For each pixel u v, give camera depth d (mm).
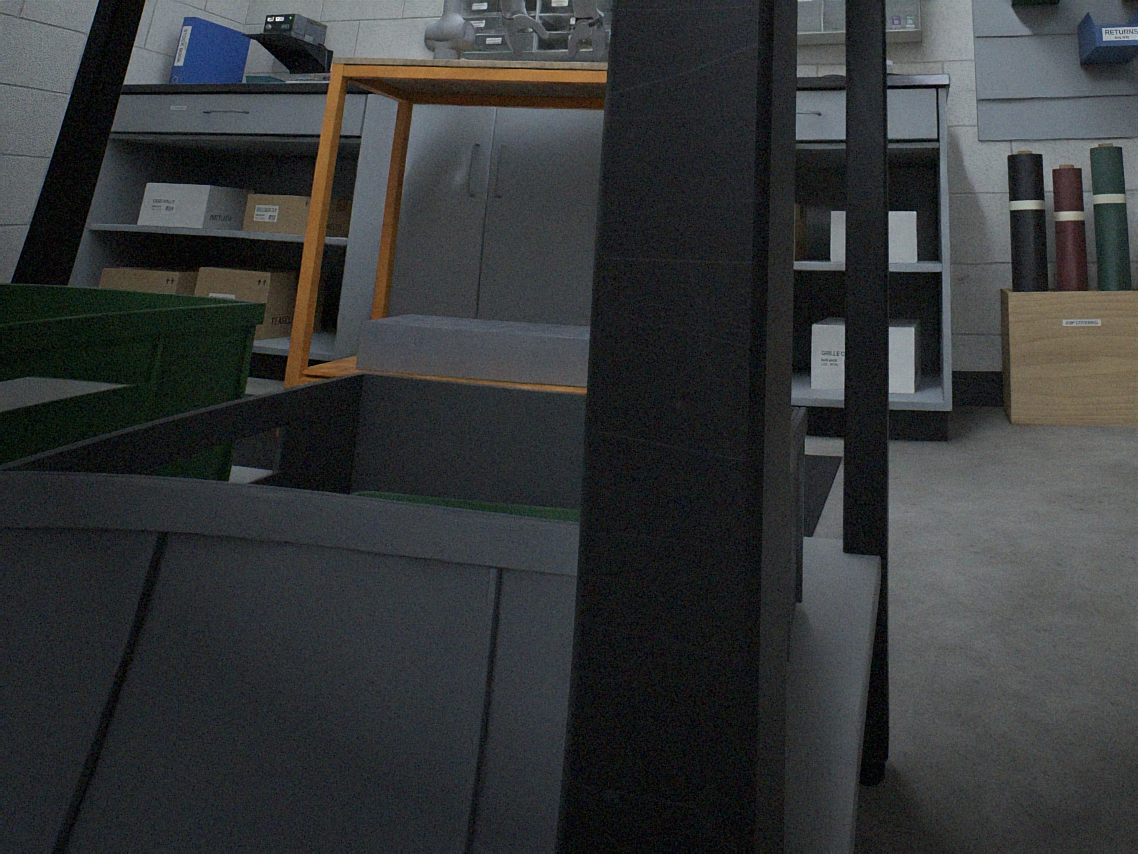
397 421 612
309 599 321
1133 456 1551
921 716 679
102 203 2339
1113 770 618
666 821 132
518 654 305
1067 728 666
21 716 325
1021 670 755
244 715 312
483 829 289
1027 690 721
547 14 2558
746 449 149
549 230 1969
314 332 2358
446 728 300
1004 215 2257
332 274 2568
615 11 184
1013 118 2327
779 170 179
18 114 2162
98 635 329
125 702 320
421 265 2004
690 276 162
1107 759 630
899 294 2226
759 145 168
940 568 1008
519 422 600
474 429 603
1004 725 669
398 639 312
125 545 339
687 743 135
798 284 2287
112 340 553
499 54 2575
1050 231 2219
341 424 594
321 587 322
